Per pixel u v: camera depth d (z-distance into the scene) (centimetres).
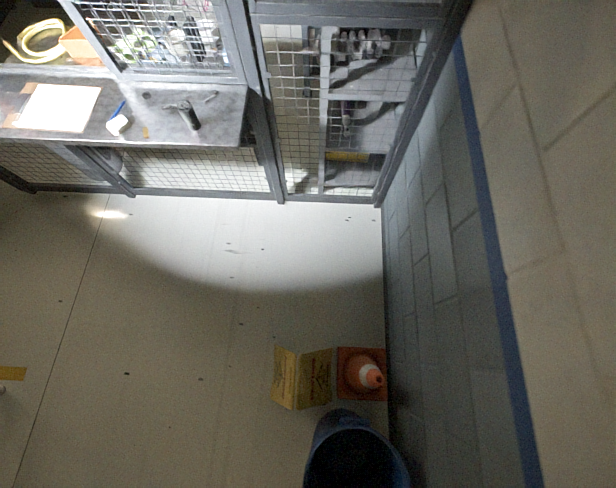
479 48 82.5
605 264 43.5
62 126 110.4
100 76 119.8
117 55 124.0
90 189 206.8
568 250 50.5
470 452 78.3
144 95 115.4
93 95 115.7
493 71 75.0
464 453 81.0
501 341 67.0
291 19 94.7
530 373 57.6
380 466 135.9
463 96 90.7
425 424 109.6
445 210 100.3
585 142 47.7
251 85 117.5
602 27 45.6
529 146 60.7
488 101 76.7
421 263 121.5
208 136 109.0
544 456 53.3
